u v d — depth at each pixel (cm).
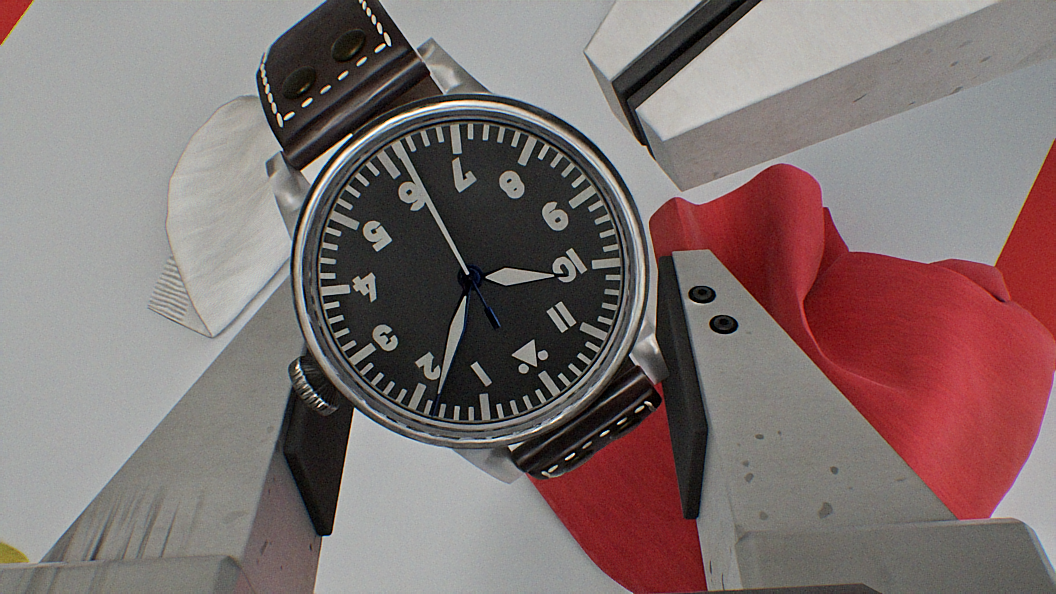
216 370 11.2
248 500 9.5
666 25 10.2
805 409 9.9
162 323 35.1
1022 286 30.4
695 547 28.7
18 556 33.2
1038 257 30.6
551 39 35.7
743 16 10.0
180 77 38.0
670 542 29.3
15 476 34.4
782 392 10.2
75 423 34.6
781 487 9.1
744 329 11.0
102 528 9.3
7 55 39.8
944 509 8.7
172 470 9.9
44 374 35.4
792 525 8.7
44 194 37.5
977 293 27.2
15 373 35.6
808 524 8.7
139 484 9.8
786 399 10.1
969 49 10.0
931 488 26.3
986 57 10.4
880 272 28.1
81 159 37.7
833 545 8.1
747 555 8.2
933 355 26.1
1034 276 30.4
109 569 8.5
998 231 31.0
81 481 33.9
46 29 39.8
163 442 10.2
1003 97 32.2
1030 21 9.7
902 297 27.3
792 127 10.7
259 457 10.0
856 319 28.0
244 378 11.0
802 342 27.0
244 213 34.3
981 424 26.4
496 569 30.7
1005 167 31.6
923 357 26.1
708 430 10.1
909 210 31.7
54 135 38.2
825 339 28.6
